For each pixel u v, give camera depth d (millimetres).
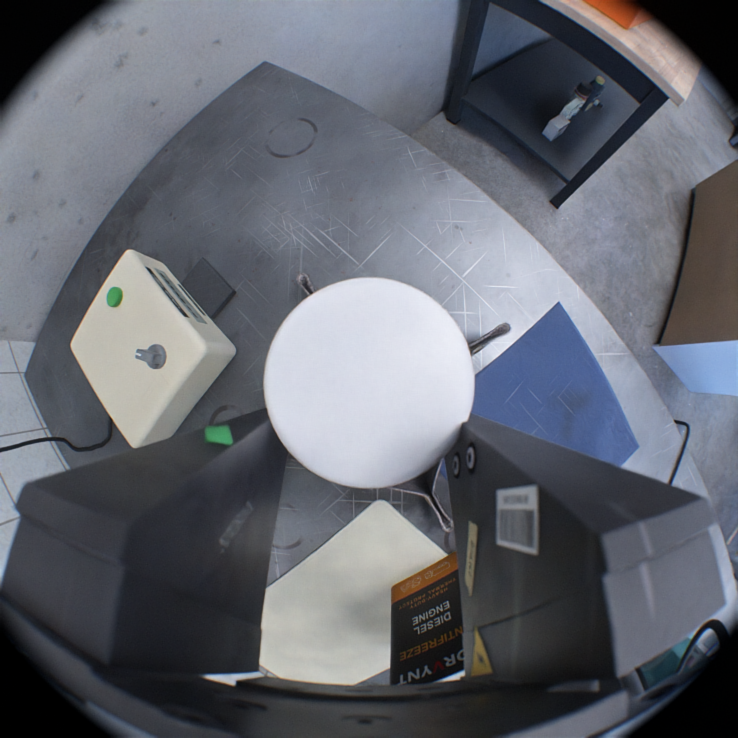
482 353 376
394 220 381
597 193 1220
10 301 390
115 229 407
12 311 408
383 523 378
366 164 383
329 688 53
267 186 391
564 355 368
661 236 1195
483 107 1056
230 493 62
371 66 722
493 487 67
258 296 391
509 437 77
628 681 145
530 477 51
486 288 375
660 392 1202
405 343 95
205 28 319
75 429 413
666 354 1146
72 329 413
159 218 401
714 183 913
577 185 1013
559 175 1055
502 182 1251
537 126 1043
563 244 1235
